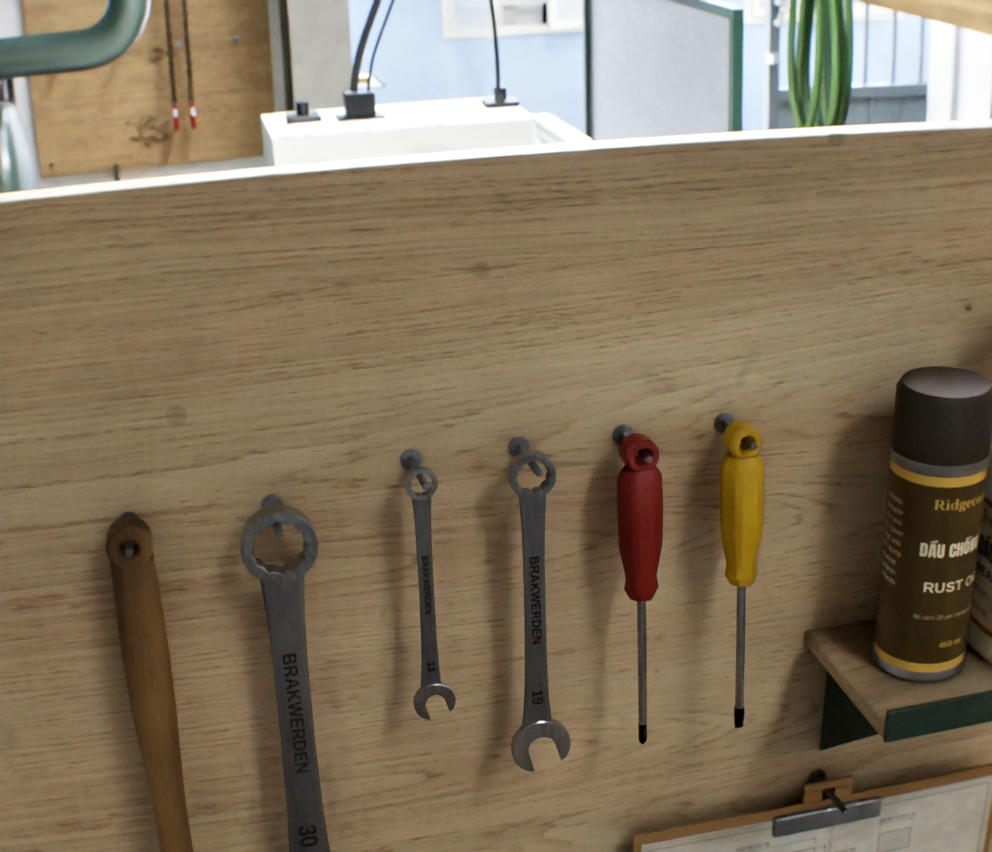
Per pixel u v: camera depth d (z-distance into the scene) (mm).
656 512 940
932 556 952
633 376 958
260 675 980
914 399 924
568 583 1005
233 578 949
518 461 920
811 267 956
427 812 1051
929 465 930
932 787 1122
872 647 1025
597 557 1002
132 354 880
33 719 956
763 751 1097
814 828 1101
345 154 3298
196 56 5041
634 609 1024
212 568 943
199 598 949
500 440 954
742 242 939
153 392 892
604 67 3864
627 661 1039
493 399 942
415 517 921
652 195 915
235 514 933
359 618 980
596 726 1054
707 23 3100
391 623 986
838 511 1031
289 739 953
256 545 944
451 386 933
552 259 916
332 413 922
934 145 943
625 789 1081
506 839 1075
